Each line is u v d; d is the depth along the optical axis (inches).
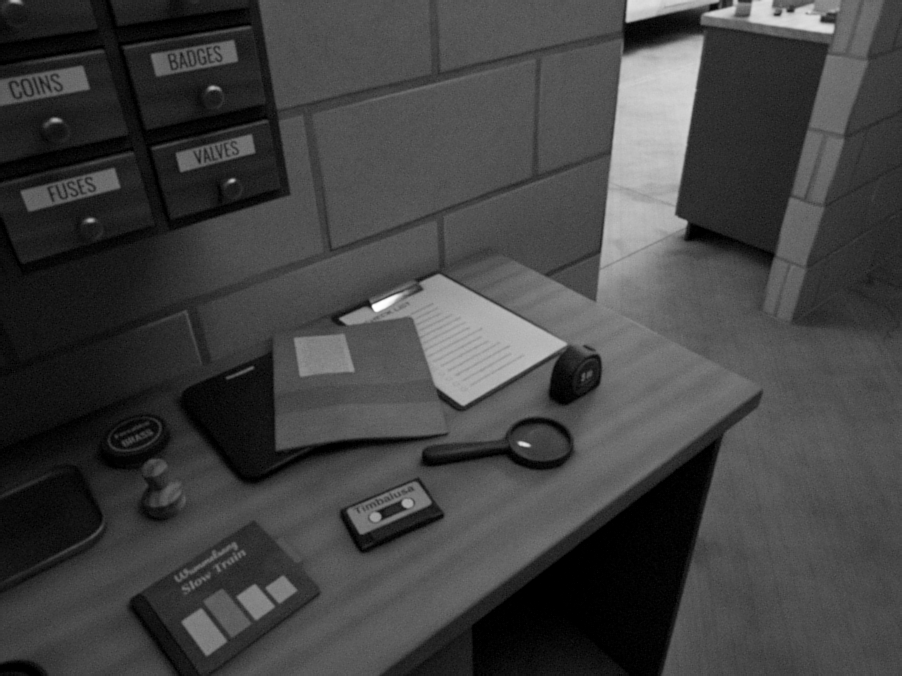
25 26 20.91
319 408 35.97
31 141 22.27
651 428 35.52
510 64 46.35
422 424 35.80
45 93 21.94
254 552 29.32
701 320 100.62
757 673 57.47
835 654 58.64
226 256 39.21
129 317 37.14
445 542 29.97
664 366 39.74
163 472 30.52
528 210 53.57
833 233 94.75
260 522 31.15
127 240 25.75
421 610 27.30
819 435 80.40
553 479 32.81
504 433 35.51
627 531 50.50
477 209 50.05
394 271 47.61
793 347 94.61
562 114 51.42
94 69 22.52
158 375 39.64
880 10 76.25
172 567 29.29
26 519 31.51
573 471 33.20
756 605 62.62
